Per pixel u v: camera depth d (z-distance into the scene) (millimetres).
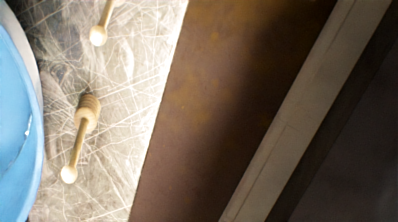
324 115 1331
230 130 1607
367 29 1252
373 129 1225
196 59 1541
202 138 1623
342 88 1296
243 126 1599
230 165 1646
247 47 1518
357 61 1273
